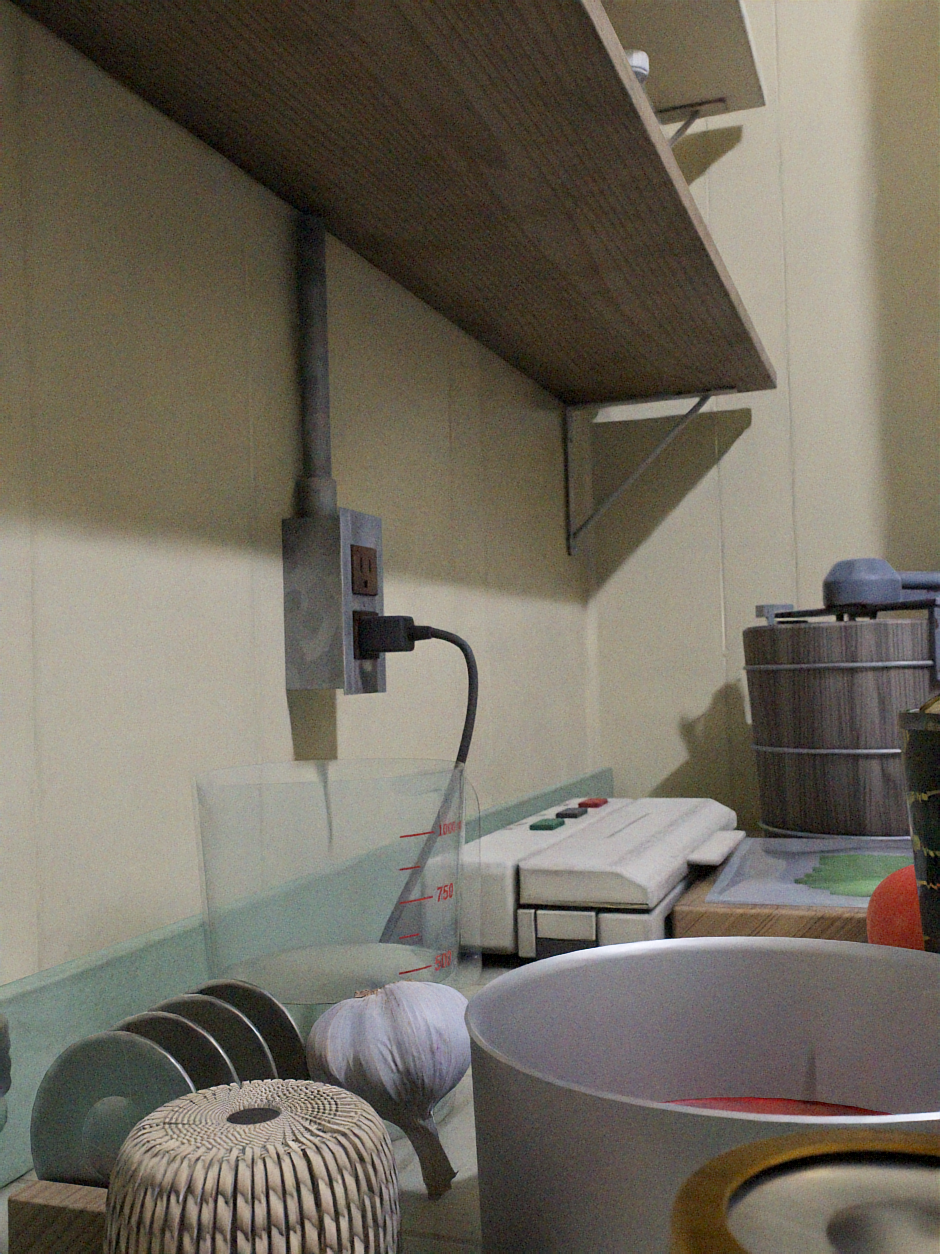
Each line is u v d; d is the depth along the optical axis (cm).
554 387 127.7
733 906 74.5
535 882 74.8
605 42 57.9
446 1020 42.6
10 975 50.4
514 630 116.4
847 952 42.1
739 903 75.2
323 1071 42.1
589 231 82.2
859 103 132.8
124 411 59.4
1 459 51.2
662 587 139.0
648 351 114.2
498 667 111.4
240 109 63.0
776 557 134.7
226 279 68.9
